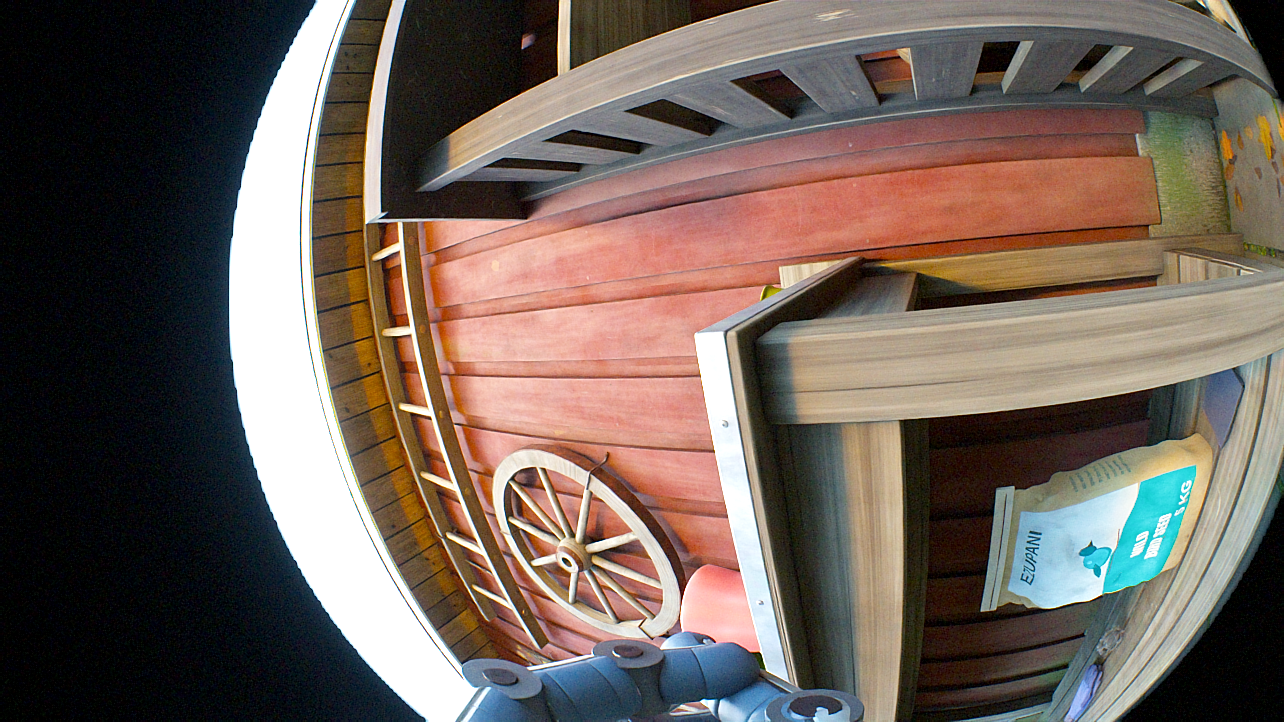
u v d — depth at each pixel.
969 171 0.799
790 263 0.939
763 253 0.932
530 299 1.151
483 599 1.480
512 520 1.242
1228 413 0.371
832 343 0.315
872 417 0.315
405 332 1.251
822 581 0.367
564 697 0.057
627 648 0.083
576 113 0.508
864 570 0.354
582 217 1.065
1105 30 0.329
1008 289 0.736
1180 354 0.241
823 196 0.883
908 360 0.303
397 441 1.547
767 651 0.353
